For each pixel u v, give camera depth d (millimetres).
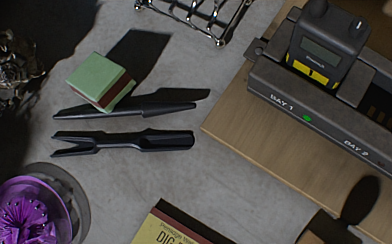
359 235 393
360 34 286
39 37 498
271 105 423
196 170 430
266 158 408
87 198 433
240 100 428
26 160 452
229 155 431
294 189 406
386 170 372
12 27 507
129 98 461
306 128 413
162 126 448
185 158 435
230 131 420
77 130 456
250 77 386
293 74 376
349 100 364
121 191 431
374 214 381
